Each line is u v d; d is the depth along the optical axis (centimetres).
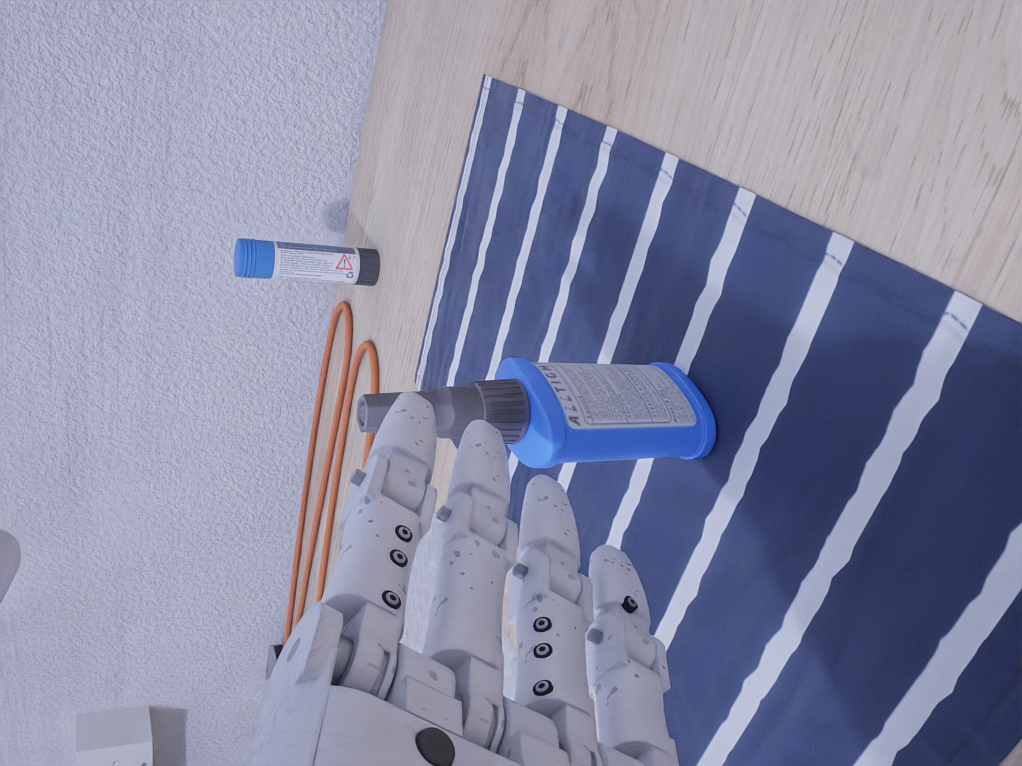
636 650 15.8
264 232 58.0
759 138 22.5
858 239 19.5
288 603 76.0
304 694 9.8
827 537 20.2
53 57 45.8
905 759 17.8
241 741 86.2
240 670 80.3
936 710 17.2
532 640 14.3
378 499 14.1
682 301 25.4
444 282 42.5
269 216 57.5
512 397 21.2
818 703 20.3
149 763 75.2
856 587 19.3
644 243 27.1
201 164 53.4
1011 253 15.9
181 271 56.7
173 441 63.5
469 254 39.7
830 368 20.2
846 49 19.6
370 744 9.2
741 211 23.0
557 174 32.3
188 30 48.6
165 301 57.3
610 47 29.1
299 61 52.7
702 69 24.6
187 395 62.0
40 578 64.3
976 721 16.3
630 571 18.0
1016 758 15.4
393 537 13.5
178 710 79.4
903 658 18.1
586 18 30.5
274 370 64.3
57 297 53.5
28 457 58.5
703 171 24.5
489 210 37.8
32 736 72.7
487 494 16.7
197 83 50.5
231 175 54.7
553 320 32.5
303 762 8.7
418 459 15.9
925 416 17.7
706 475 24.3
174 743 81.7
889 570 18.5
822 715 20.1
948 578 17.1
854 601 19.4
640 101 27.5
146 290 56.2
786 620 21.3
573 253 31.2
